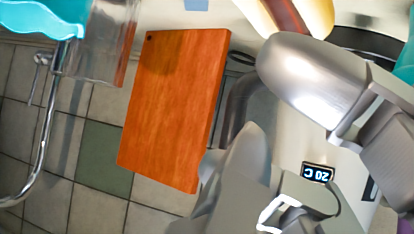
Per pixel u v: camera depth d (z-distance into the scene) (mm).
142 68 490
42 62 664
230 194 82
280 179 135
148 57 486
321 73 96
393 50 296
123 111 744
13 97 834
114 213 732
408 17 244
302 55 97
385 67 307
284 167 354
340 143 107
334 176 318
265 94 669
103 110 757
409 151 87
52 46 802
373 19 271
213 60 410
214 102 408
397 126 90
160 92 459
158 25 457
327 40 313
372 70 97
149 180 716
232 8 334
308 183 138
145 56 491
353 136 110
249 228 77
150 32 493
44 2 155
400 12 241
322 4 195
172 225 70
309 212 130
